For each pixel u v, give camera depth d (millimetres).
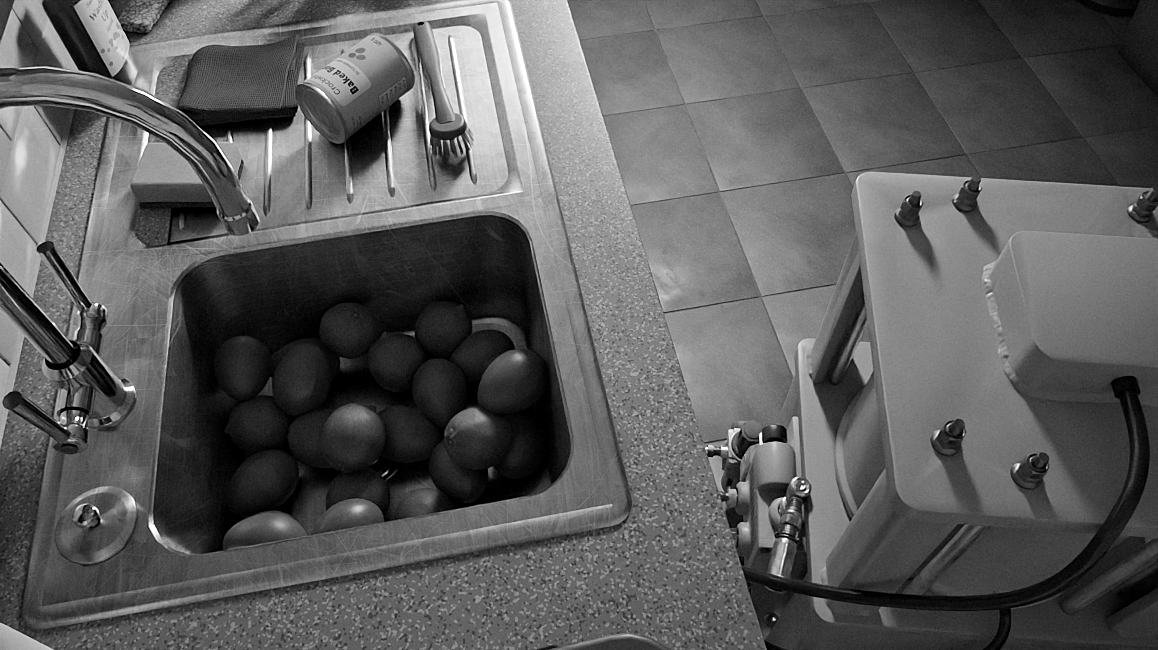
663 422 760
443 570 687
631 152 2237
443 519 709
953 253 943
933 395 841
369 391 981
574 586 678
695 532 701
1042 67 2402
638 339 811
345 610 670
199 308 899
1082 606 1034
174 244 888
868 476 1075
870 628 1068
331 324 930
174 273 866
